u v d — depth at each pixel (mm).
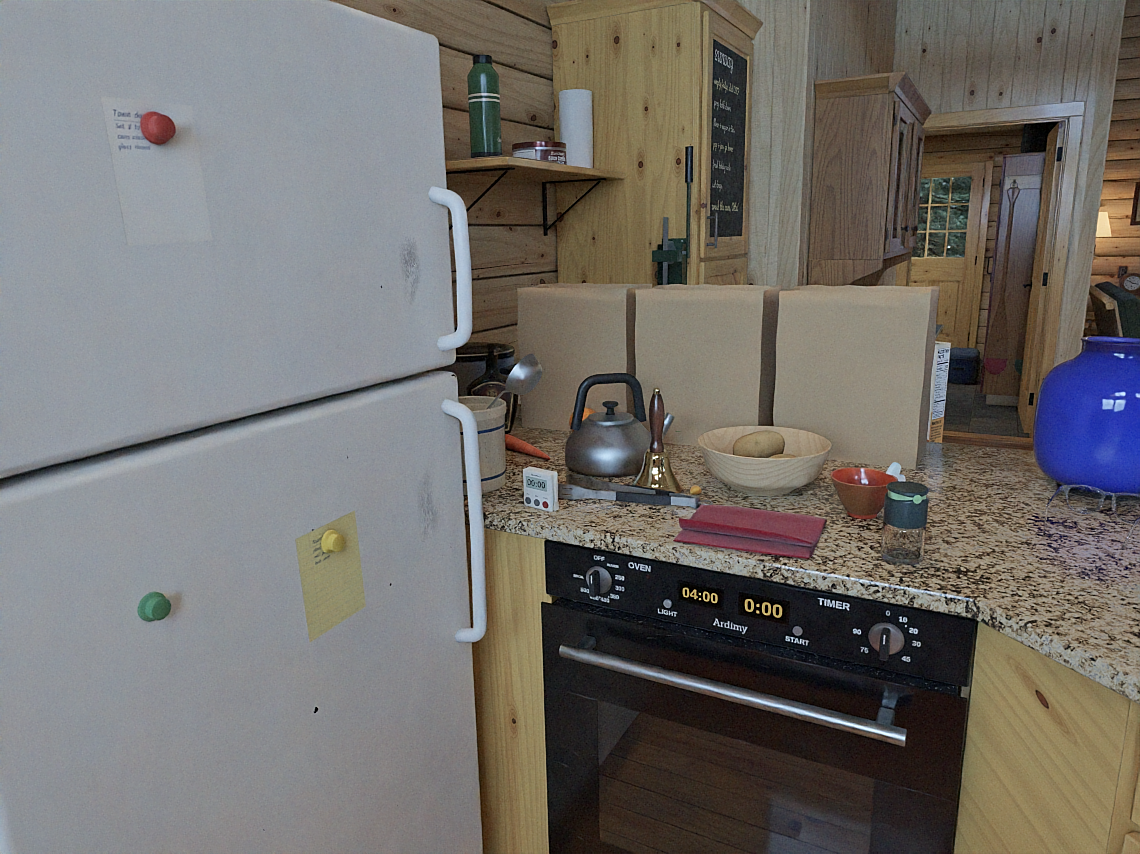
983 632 1096
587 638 1359
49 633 759
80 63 737
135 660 841
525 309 1989
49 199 724
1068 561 1164
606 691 1378
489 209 2703
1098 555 1183
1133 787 925
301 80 965
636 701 1352
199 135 851
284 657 1025
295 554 1026
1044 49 4821
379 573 1175
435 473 1274
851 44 3911
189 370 866
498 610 1517
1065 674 989
